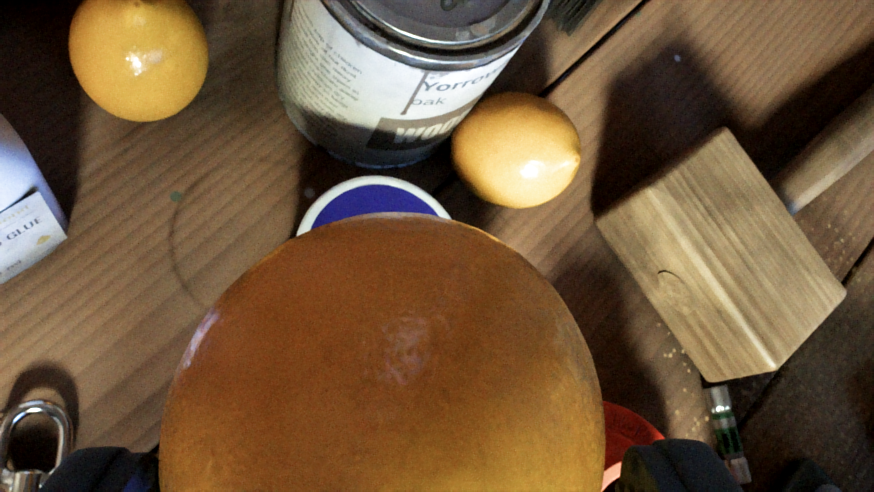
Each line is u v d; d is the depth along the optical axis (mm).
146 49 321
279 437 76
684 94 487
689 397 435
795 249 410
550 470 82
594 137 460
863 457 459
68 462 90
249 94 405
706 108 489
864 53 541
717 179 406
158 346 362
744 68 506
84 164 372
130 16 316
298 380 78
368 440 74
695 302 404
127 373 355
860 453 459
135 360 357
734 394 444
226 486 77
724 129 418
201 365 87
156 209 377
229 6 413
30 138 368
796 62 521
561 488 84
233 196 389
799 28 529
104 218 369
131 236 370
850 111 486
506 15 314
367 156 398
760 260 400
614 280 440
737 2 519
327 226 101
